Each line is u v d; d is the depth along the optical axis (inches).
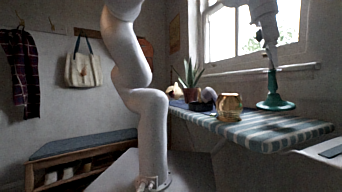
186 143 57.82
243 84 31.86
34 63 50.09
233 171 35.58
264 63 31.59
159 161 16.68
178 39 60.65
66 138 57.46
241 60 37.79
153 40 72.71
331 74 19.65
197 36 54.61
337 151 11.77
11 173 51.61
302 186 23.19
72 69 54.48
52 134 55.55
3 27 49.79
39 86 50.99
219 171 40.29
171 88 42.71
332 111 19.72
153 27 72.52
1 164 50.55
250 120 18.96
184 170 20.17
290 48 27.68
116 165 21.86
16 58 47.80
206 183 17.51
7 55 48.13
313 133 15.48
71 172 47.67
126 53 13.97
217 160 40.87
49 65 54.57
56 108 55.78
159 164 16.69
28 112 52.27
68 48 56.95
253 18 17.19
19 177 52.45
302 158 22.83
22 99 48.54
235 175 35.06
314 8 21.04
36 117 53.45
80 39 58.63
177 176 18.91
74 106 58.27
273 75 16.58
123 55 13.97
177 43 61.64
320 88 20.57
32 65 49.82
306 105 21.97
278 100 16.60
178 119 63.94
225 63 43.09
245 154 32.12
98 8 61.30
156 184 16.19
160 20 74.14
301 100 22.46
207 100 27.20
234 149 34.96
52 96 55.16
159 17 73.84
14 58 47.89
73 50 57.67
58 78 55.79
